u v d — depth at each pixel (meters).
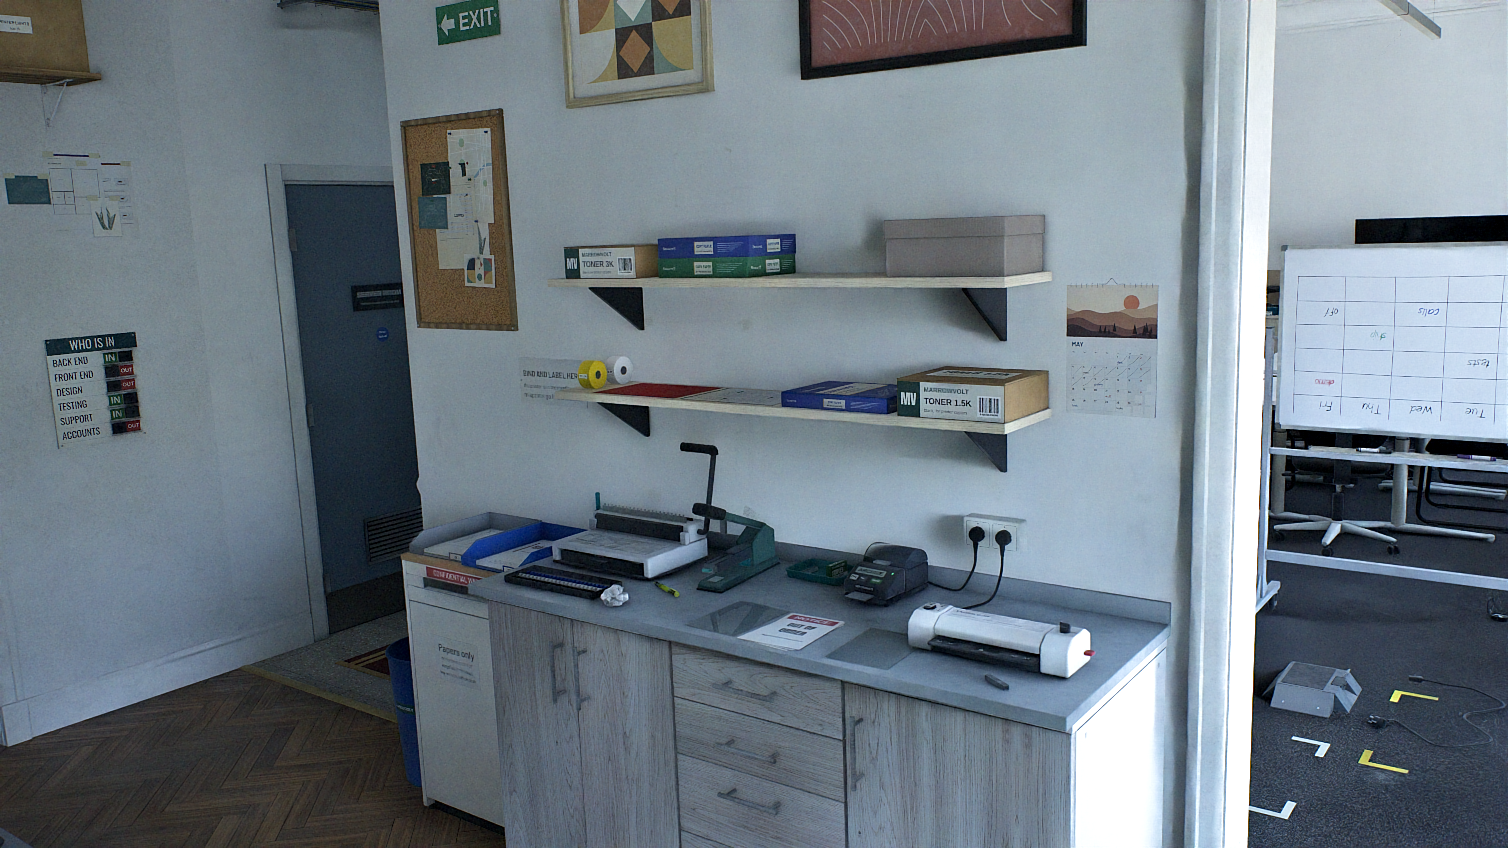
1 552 4.401
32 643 4.532
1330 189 10.537
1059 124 2.694
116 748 4.416
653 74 3.350
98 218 4.616
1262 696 4.515
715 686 2.756
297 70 5.251
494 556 3.604
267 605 5.313
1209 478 2.600
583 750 3.129
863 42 2.944
